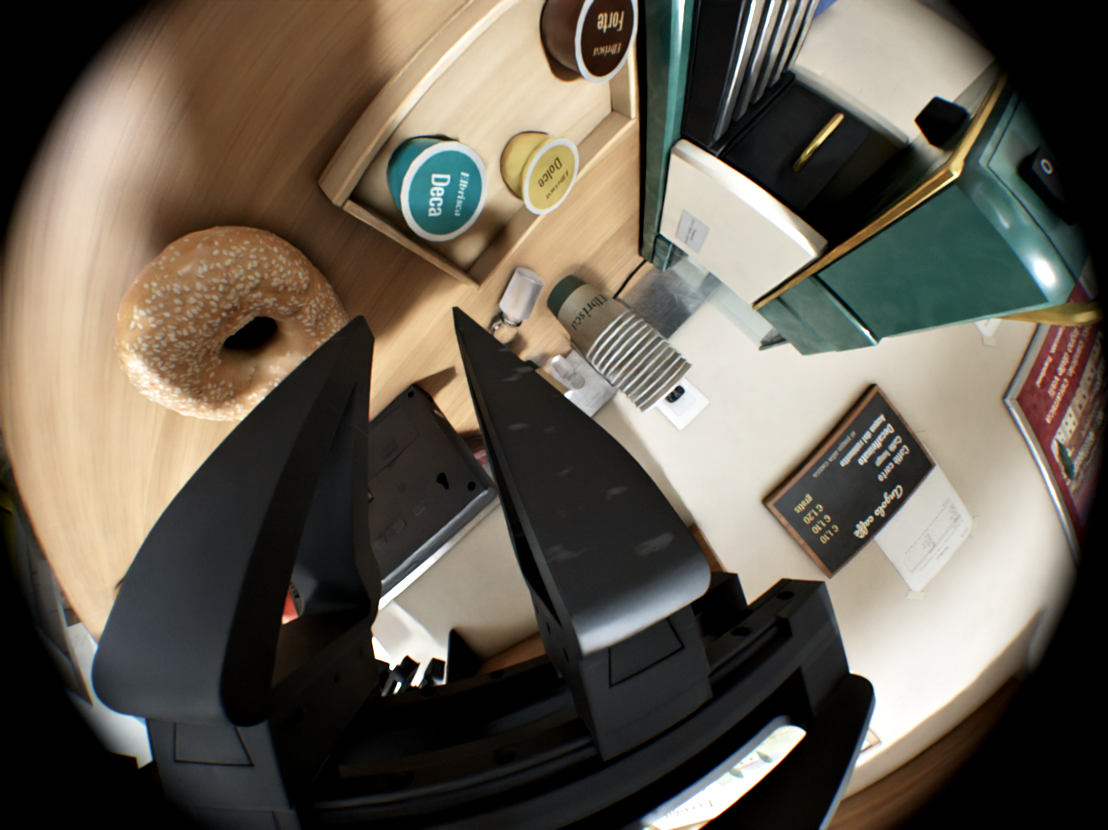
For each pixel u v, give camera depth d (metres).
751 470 0.441
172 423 0.084
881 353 0.370
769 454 0.432
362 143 0.068
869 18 0.298
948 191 0.051
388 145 0.081
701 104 0.123
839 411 0.395
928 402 0.335
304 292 0.086
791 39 0.092
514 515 0.061
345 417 0.057
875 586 0.350
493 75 0.082
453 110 0.085
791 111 0.132
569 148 0.110
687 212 0.210
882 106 0.331
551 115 0.114
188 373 0.064
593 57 0.077
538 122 0.114
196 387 0.069
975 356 0.296
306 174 0.072
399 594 0.661
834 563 0.371
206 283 0.056
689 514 0.470
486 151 0.110
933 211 0.061
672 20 0.080
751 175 0.148
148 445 0.078
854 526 0.364
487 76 0.081
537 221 0.151
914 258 0.082
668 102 0.128
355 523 0.052
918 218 0.069
